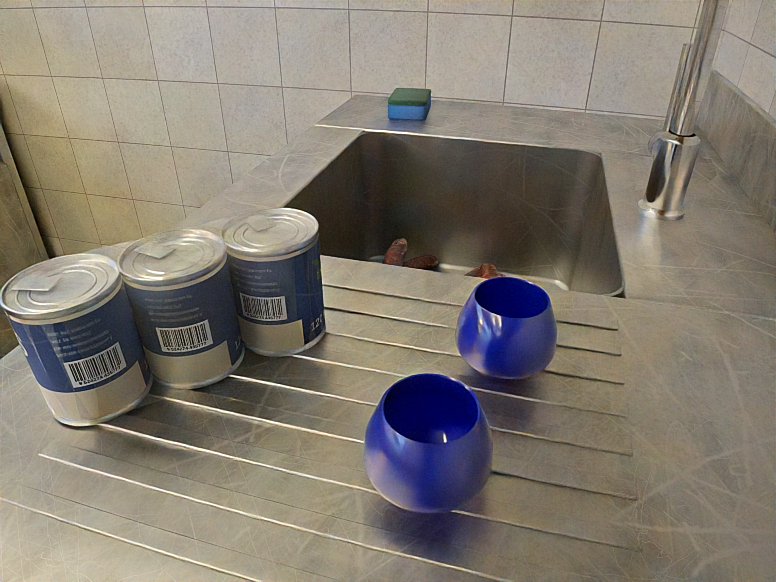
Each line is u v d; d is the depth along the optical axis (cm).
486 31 95.5
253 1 103.2
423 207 90.5
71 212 145.2
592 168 79.0
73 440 32.4
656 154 57.6
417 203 90.4
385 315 43.4
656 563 26.1
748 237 55.9
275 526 27.9
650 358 39.4
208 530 27.6
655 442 32.7
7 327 140.8
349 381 37.2
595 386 36.9
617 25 89.6
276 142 118.0
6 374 37.3
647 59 91.0
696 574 25.6
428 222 91.6
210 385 36.7
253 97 113.8
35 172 141.0
